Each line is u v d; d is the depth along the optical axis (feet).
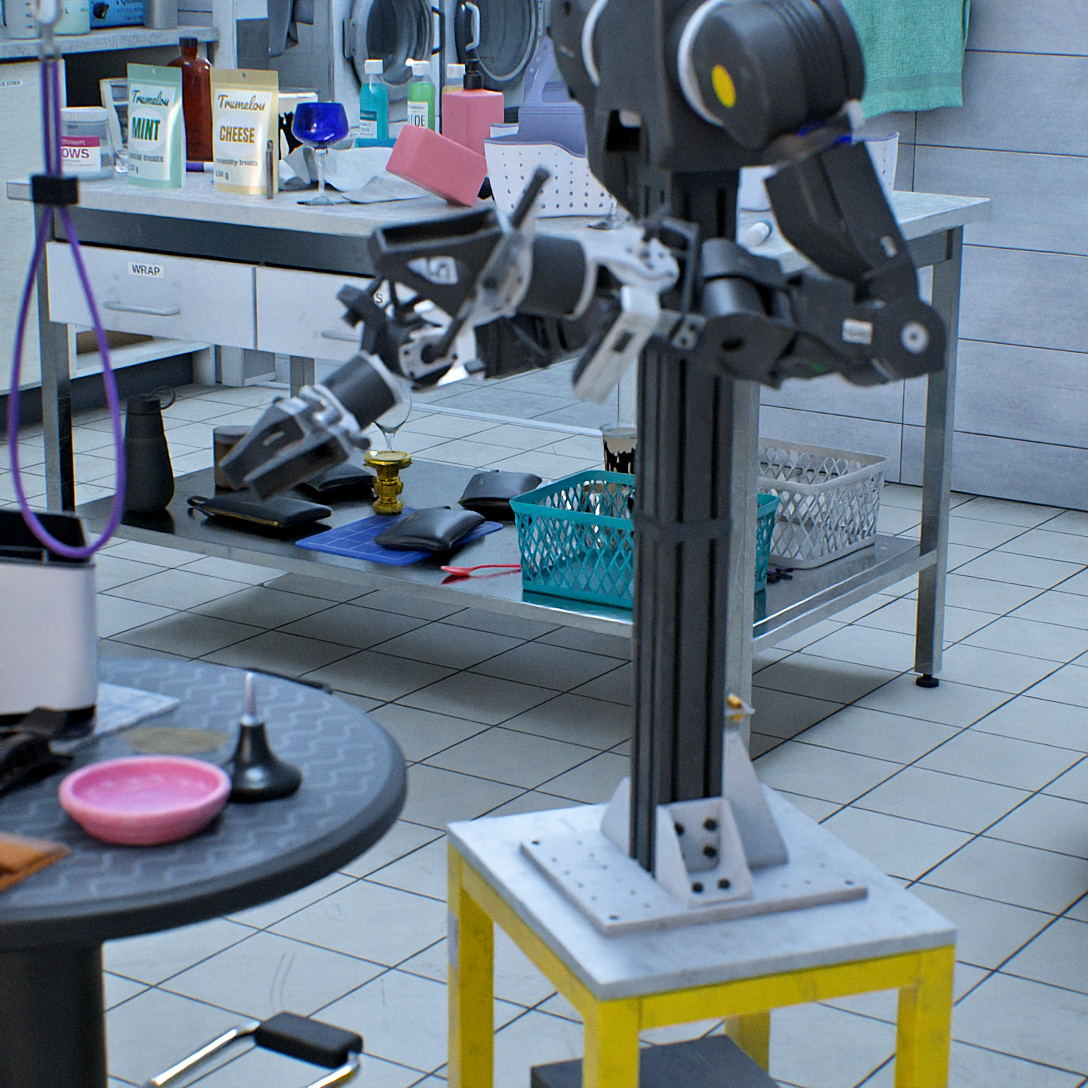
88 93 21.732
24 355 19.678
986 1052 9.685
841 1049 9.701
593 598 12.641
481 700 13.667
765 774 12.597
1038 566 16.324
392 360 7.315
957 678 14.088
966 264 17.775
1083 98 17.059
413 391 7.394
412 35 29.060
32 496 17.912
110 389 6.507
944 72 17.197
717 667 7.058
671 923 6.934
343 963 10.421
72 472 14.266
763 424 18.937
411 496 14.717
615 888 7.105
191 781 6.452
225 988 10.184
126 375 21.062
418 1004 10.055
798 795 12.319
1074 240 17.305
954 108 17.579
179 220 13.344
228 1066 9.531
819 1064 9.579
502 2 30.792
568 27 7.039
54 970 6.696
